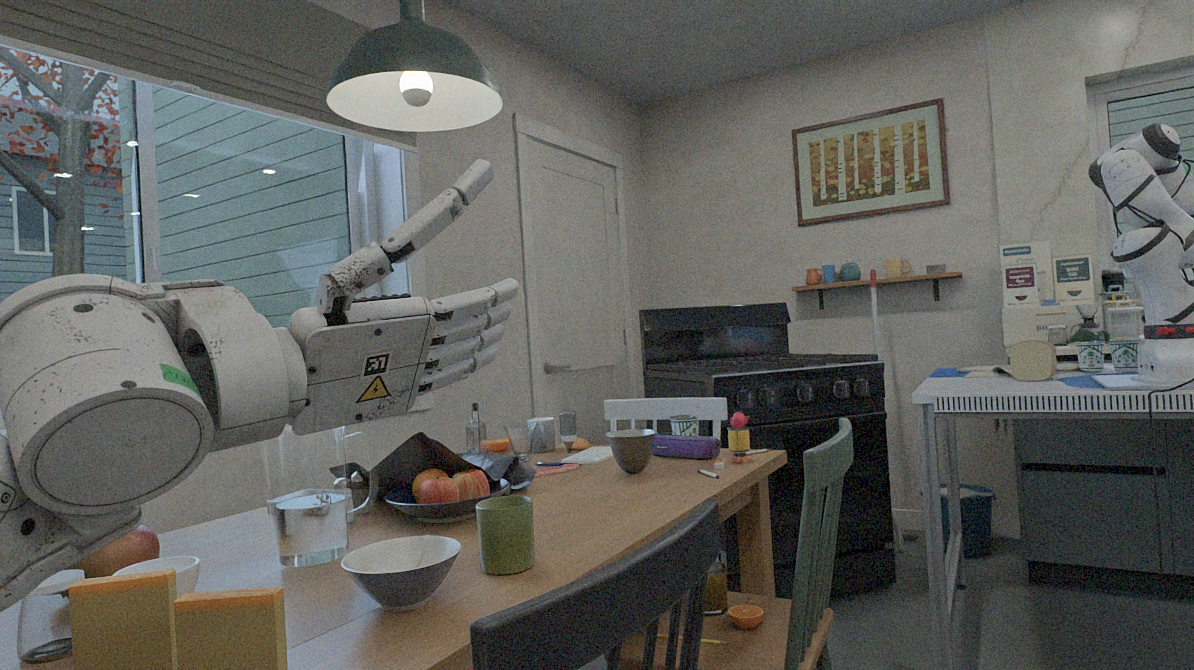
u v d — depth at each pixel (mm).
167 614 688
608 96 3883
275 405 355
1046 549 2597
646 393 3120
